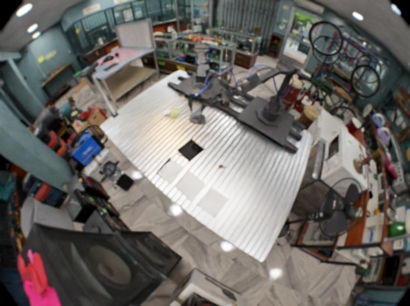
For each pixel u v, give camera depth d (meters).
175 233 1.405
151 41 2.076
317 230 1.161
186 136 0.930
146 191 1.631
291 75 0.641
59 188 1.261
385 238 0.265
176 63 2.493
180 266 1.219
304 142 0.935
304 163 0.843
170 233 1.402
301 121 1.854
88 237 0.467
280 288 1.035
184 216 1.505
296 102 2.160
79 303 0.132
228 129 0.963
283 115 0.999
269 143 0.915
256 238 0.626
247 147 0.909
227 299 0.757
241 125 0.986
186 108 1.063
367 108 2.545
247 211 0.710
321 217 0.747
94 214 1.000
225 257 1.281
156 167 0.823
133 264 0.622
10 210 0.564
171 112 1.012
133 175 1.727
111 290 0.289
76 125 1.549
